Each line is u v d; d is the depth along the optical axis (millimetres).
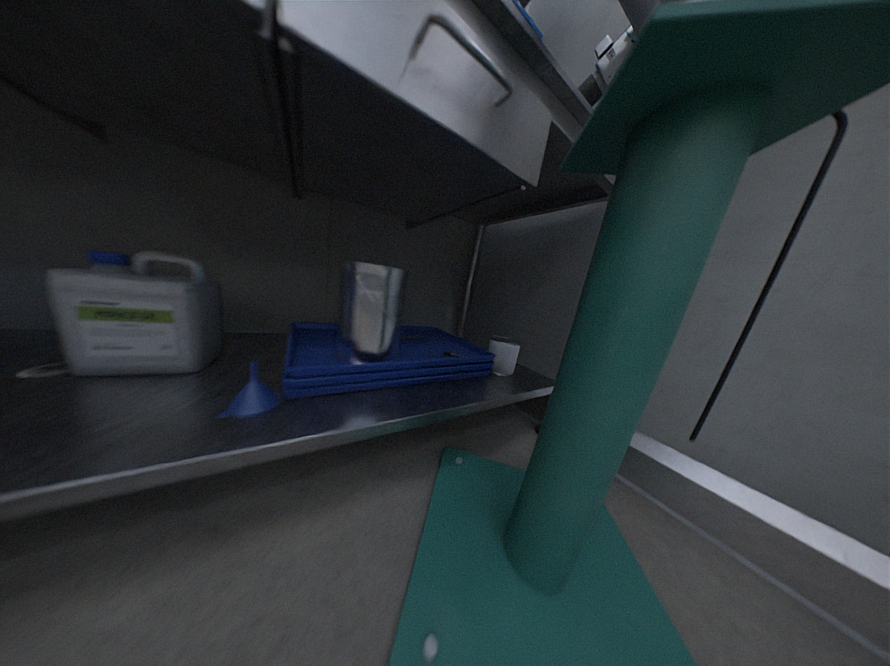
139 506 380
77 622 253
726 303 506
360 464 554
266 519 397
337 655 264
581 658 282
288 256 822
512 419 878
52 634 242
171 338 422
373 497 474
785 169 439
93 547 318
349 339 510
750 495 460
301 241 830
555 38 876
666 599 367
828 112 198
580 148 306
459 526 430
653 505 559
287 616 288
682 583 394
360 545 383
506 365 737
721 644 320
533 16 965
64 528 333
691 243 219
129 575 298
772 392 450
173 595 288
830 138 398
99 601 271
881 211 360
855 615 349
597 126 263
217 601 290
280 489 456
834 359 394
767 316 457
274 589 311
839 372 390
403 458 596
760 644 325
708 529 491
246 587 308
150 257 419
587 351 284
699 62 179
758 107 191
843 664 315
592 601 343
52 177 521
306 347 573
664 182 222
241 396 366
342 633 281
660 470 565
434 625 294
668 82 199
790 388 432
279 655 256
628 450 626
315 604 303
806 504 413
